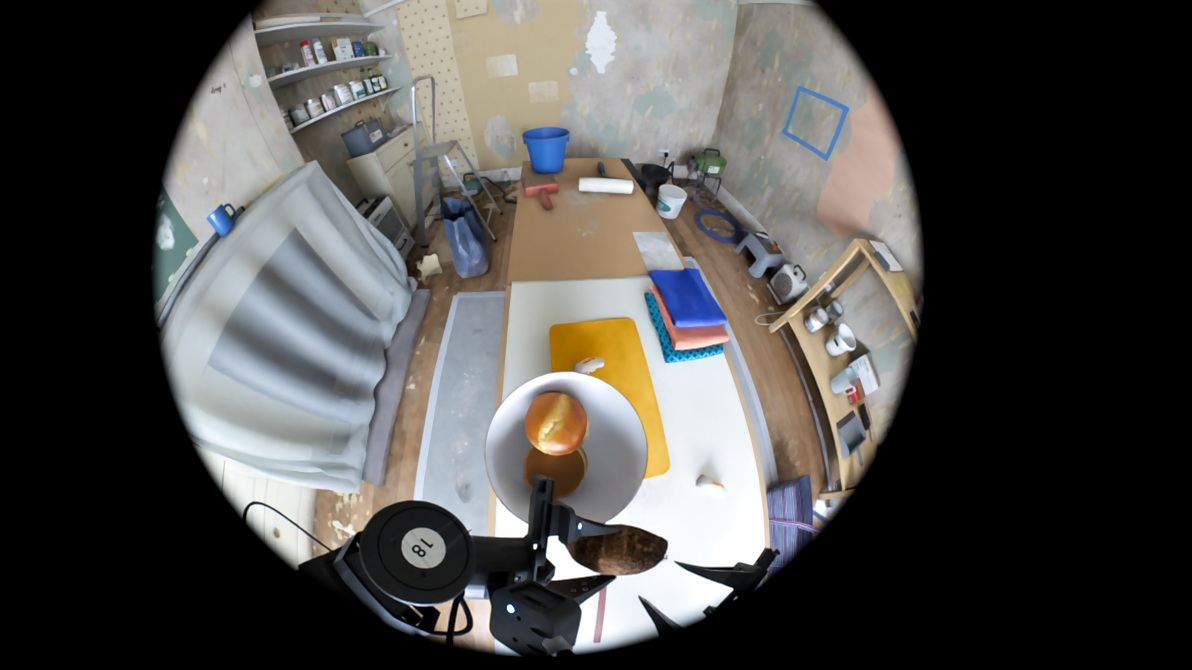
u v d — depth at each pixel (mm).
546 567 104
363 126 1322
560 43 1555
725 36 1236
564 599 53
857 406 470
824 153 820
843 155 668
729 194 1971
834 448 493
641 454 266
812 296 799
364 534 55
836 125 646
